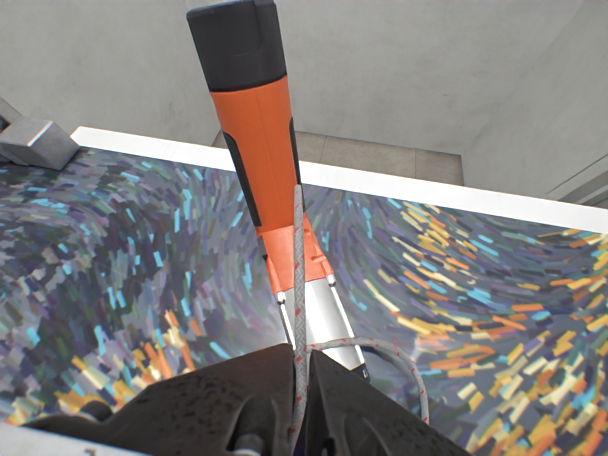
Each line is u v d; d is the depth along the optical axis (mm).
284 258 162
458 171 1136
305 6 817
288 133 137
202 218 228
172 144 278
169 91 891
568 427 152
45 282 202
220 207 233
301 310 88
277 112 125
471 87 915
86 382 168
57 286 200
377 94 1019
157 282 200
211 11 95
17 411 161
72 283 201
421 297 190
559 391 160
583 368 166
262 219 169
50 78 537
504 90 898
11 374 171
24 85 497
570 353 170
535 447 148
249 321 185
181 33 894
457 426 153
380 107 1066
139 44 735
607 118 547
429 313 185
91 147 274
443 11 749
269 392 59
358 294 192
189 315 187
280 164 142
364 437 52
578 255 204
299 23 863
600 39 599
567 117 647
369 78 971
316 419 63
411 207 229
